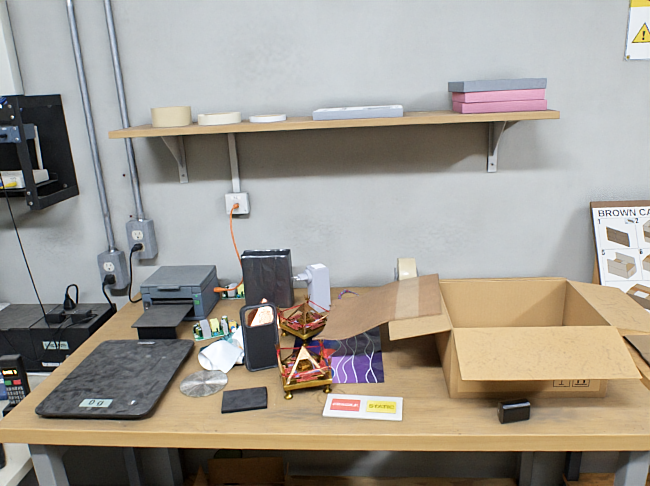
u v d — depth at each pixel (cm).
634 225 138.0
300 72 139.5
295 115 143.2
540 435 88.1
